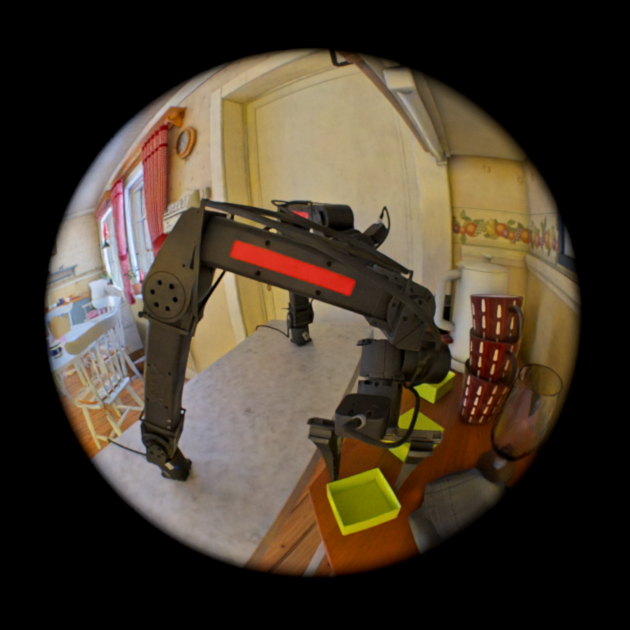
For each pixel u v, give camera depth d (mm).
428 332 309
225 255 224
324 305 1230
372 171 875
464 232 645
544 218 367
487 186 547
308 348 814
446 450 313
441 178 605
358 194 946
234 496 318
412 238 890
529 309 527
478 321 320
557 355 295
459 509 195
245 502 308
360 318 1144
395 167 820
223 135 1004
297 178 1064
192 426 483
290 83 852
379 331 1112
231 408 549
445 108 274
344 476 305
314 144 953
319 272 239
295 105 909
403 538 190
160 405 275
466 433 333
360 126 815
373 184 896
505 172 491
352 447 358
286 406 550
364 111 775
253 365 736
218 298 1428
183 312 222
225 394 602
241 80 796
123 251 2074
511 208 526
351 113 806
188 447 421
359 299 251
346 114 819
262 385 636
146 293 211
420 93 217
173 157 1288
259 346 855
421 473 284
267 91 922
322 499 269
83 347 932
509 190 508
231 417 518
